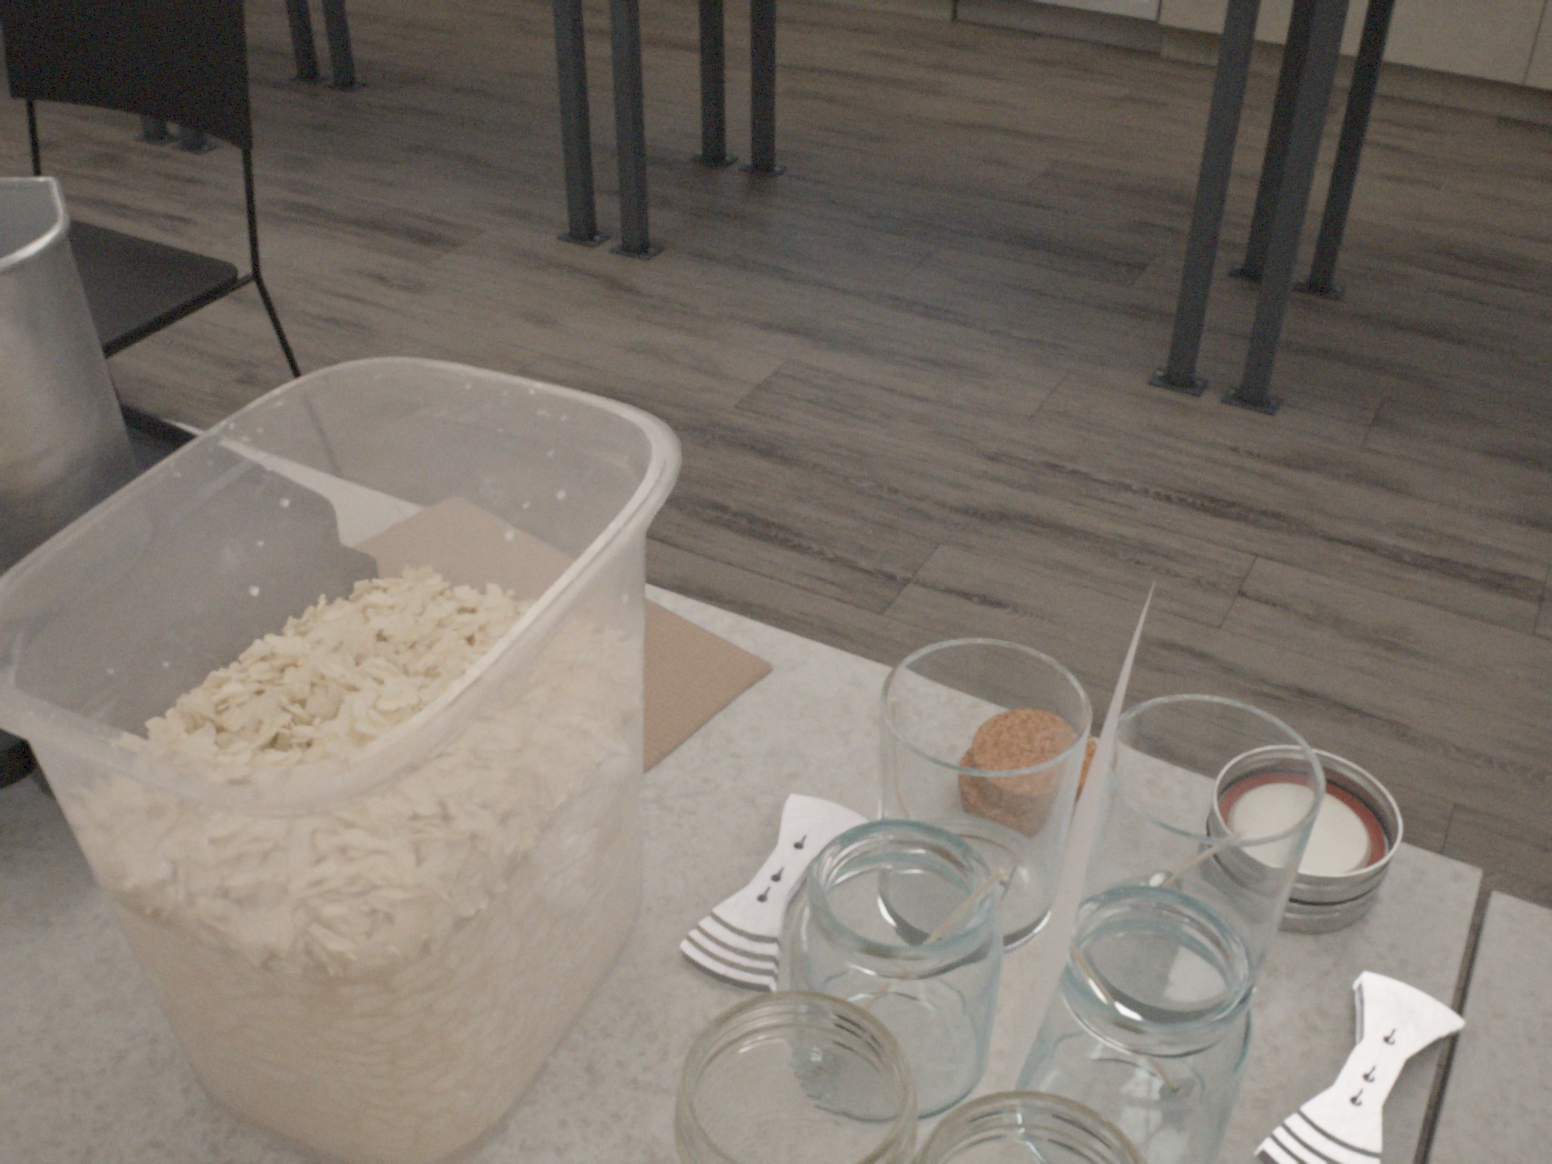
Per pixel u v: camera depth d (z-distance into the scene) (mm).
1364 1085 516
